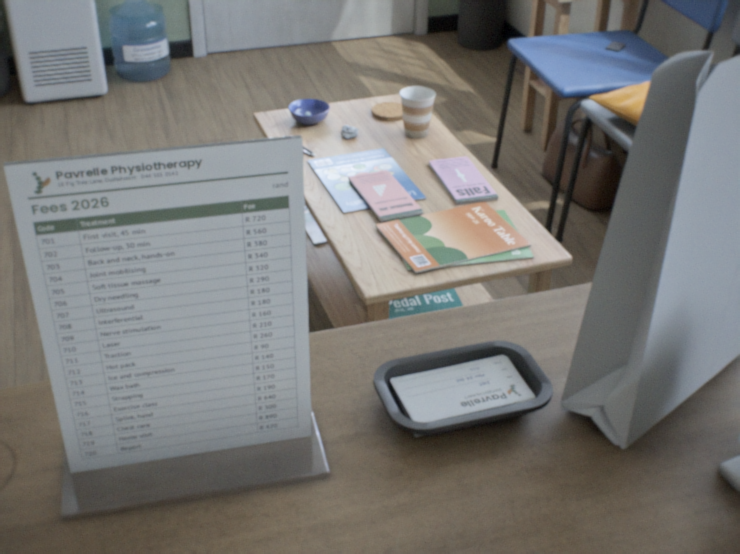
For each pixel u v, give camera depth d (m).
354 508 0.581
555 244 2.075
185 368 0.571
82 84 3.706
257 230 0.532
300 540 0.560
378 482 0.599
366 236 2.096
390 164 2.369
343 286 2.433
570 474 0.606
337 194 2.240
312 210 2.191
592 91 2.735
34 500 0.584
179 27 4.066
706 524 0.573
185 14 4.045
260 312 0.562
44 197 0.493
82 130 3.525
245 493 0.590
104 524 0.568
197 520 0.572
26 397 0.662
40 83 3.656
